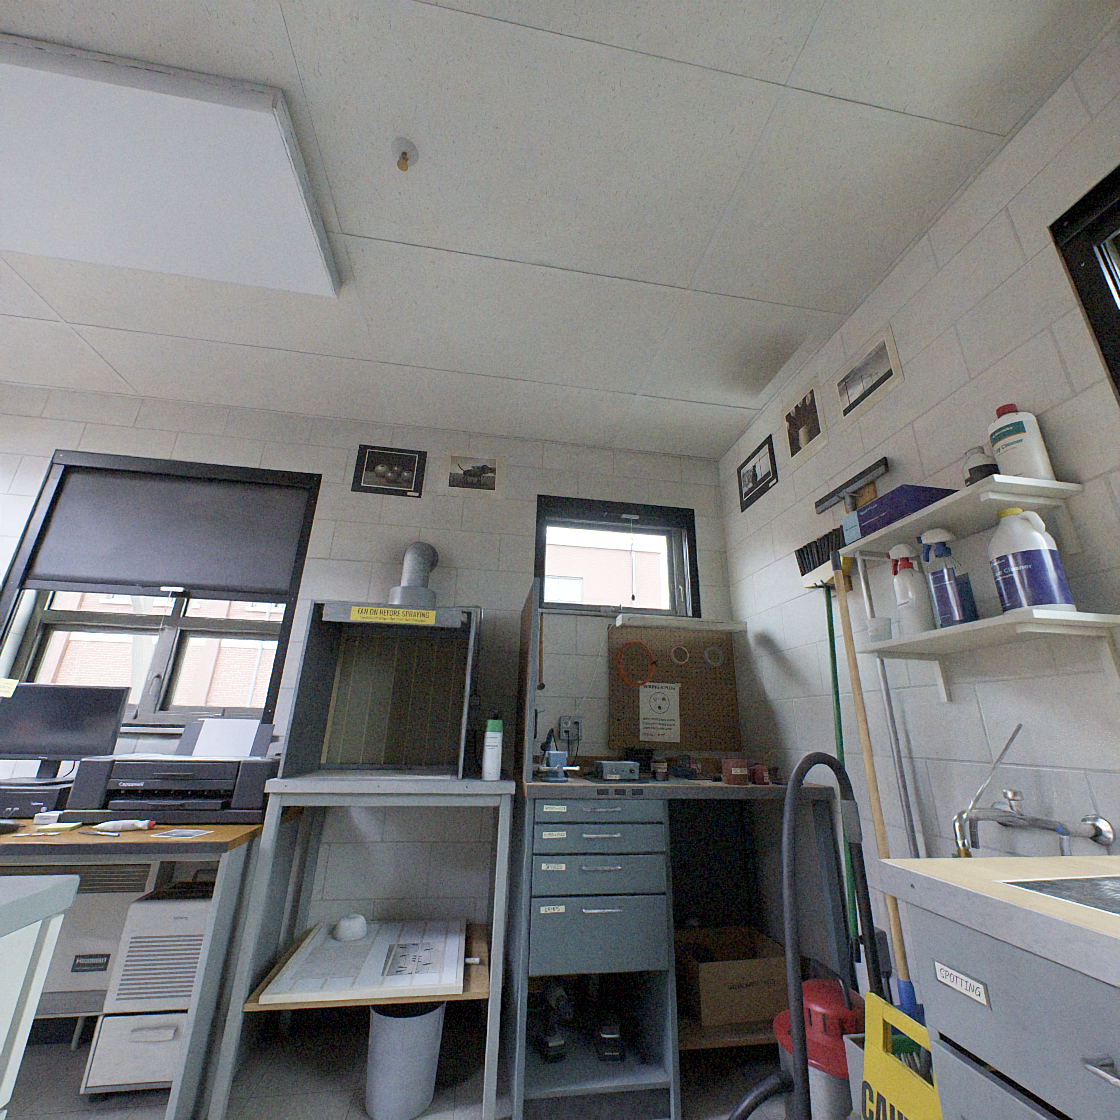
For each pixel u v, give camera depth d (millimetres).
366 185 1485
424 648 2219
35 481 2288
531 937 1501
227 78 1239
